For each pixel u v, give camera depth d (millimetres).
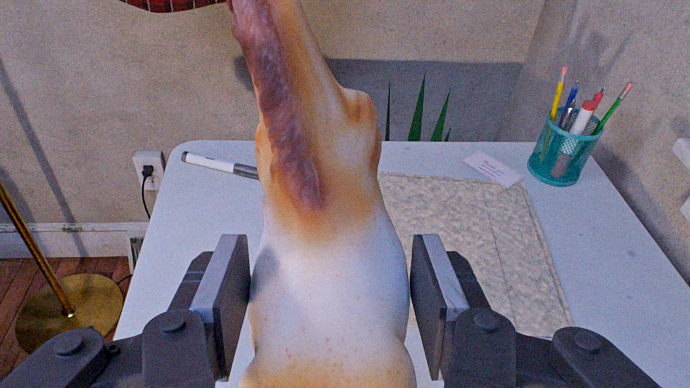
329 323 122
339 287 126
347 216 131
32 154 1245
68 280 1422
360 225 133
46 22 1015
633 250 657
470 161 778
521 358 97
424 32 1093
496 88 1210
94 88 1128
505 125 1264
